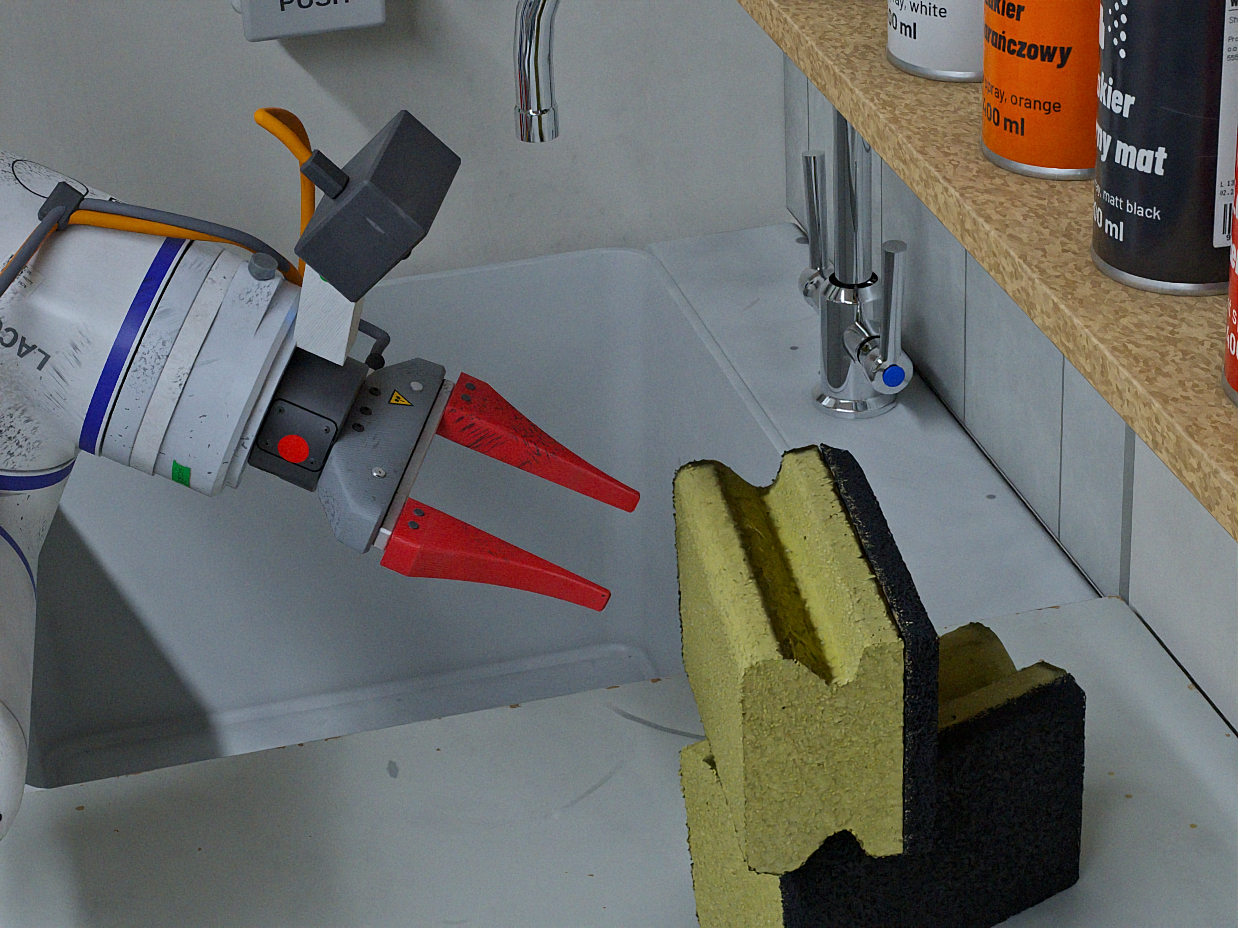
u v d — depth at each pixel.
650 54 2.052
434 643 2.166
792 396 1.871
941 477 1.770
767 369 1.905
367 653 2.155
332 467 1.201
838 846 1.272
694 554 1.264
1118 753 1.472
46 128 1.965
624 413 2.126
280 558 2.108
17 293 1.179
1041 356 1.676
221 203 2.020
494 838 1.433
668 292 2.018
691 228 2.120
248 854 1.431
